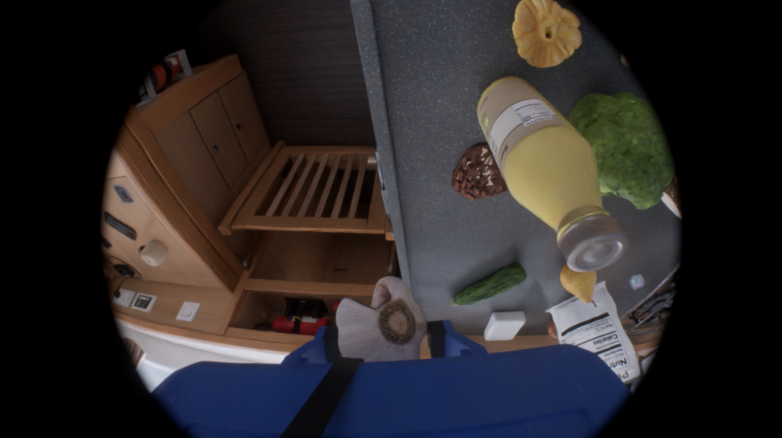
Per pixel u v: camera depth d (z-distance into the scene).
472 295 0.580
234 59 0.942
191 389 0.091
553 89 0.276
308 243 1.753
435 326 0.153
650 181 0.198
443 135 0.332
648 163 0.204
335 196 2.402
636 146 0.202
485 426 0.077
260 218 0.950
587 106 0.249
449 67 0.270
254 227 0.925
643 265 0.521
